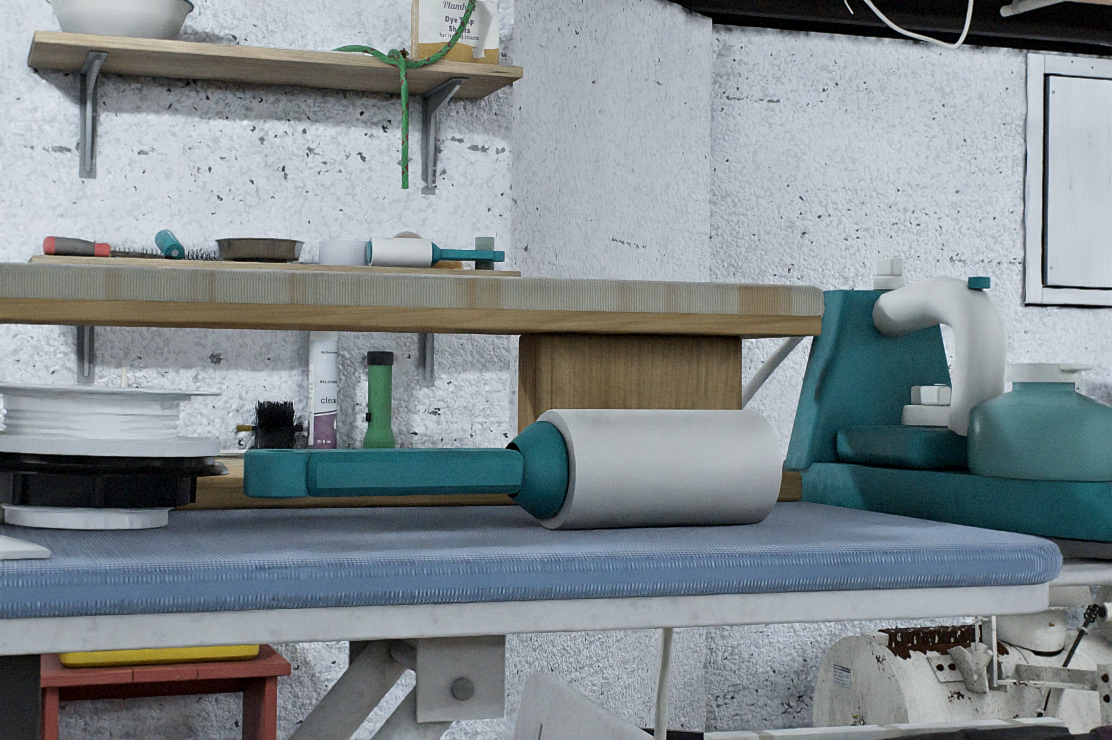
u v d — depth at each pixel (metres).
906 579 0.699
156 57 2.857
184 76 3.034
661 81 4.063
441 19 3.014
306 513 0.832
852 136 4.478
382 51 3.181
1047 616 3.895
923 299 0.973
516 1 3.271
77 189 2.998
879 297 1.028
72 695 2.936
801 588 0.685
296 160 3.121
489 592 0.642
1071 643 3.916
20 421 0.728
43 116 2.991
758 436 0.774
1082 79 4.686
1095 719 3.847
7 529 0.731
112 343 3.022
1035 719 2.635
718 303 0.936
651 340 0.959
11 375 2.967
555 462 0.734
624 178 3.832
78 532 0.720
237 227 3.087
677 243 4.137
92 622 0.600
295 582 0.617
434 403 3.210
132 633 0.604
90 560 0.612
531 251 3.339
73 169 2.999
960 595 0.712
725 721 4.341
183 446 0.726
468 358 3.233
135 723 3.028
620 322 0.920
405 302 0.888
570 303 0.912
